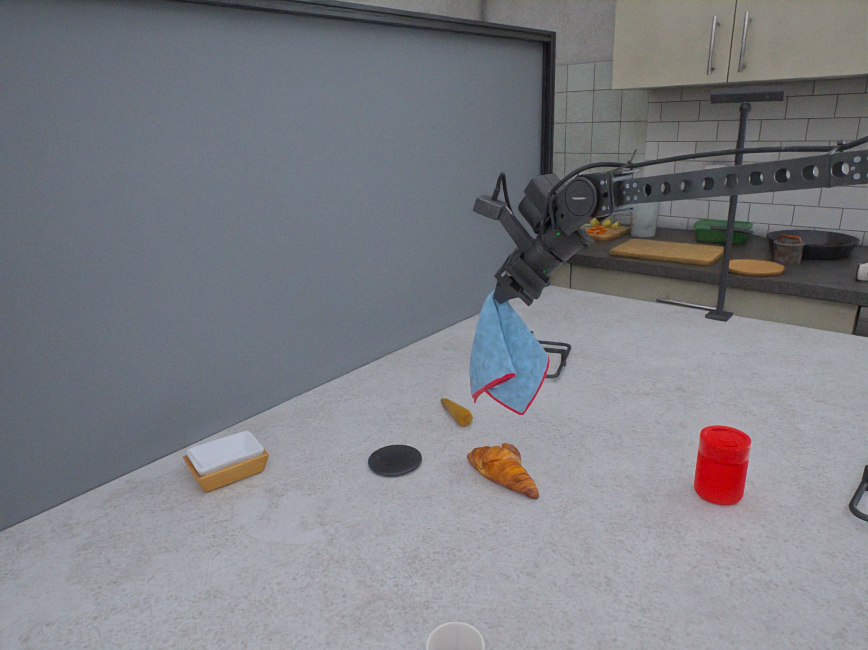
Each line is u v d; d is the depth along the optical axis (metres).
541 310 1.838
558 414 1.209
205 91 1.047
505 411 1.231
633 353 1.490
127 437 1.056
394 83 1.388
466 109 1.607
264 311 1.229
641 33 2.024
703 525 0.875
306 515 0.935
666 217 2.487
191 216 1.070
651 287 2.003
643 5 1.995
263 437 1.170
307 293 1.306
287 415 1.253
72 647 0.715
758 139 2.183
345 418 1.230
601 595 0.757
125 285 1.004
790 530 0.857
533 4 2.620
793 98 2.077
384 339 1.527
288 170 1.209
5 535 0.918
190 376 1.128
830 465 1.004
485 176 1.730
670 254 1.988
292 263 1.260
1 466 0.912
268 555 0.852
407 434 1.158
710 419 1.165
